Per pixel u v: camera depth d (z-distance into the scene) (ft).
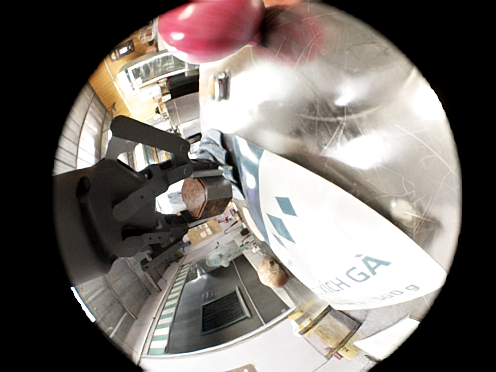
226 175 0.728
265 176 0.283
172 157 0.250
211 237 11.620
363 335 0.188
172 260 9.772
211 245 10.450
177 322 4.265
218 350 1.158
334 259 0.168
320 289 0.257
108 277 1.877
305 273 0.286
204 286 8.626
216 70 0.355
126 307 1.725
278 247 0.365
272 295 5.480
